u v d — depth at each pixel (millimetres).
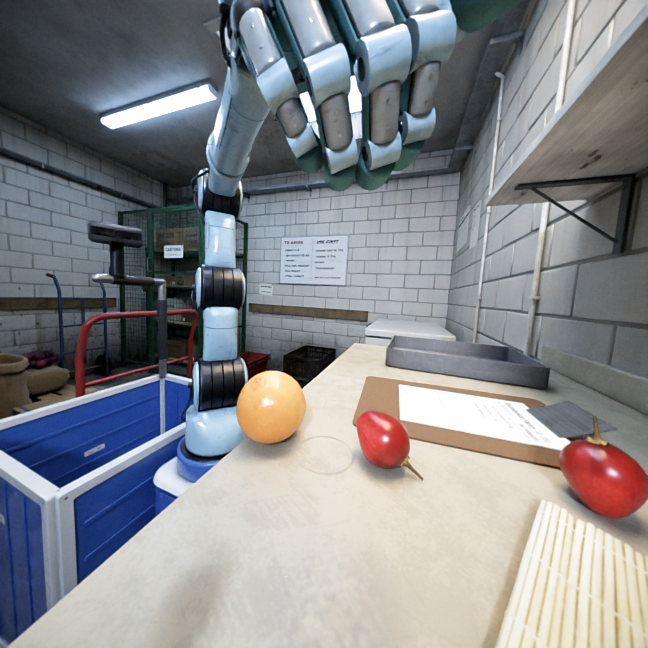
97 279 838
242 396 274
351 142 132
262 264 3261
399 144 130
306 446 288
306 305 3082
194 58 1601
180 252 2713
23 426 720
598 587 150
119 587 145
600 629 131
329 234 2920
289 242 3086
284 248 3116
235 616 135
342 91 114
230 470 244
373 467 258
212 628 129
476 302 1543
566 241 704
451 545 179
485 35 1379
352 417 362
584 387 549
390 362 634
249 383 282
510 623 130
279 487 225
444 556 171
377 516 200
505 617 133
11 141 2200
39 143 2364
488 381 559
